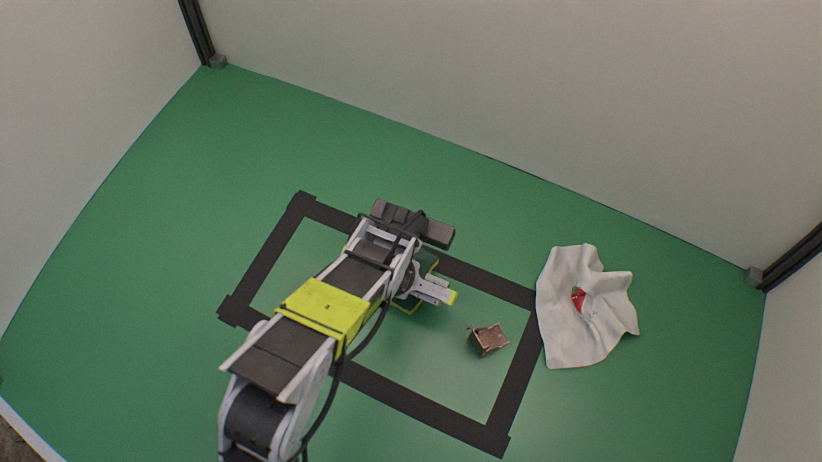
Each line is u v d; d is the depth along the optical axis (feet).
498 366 2.699
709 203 2.673
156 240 3.016
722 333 2.767
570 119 2.700
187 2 3.102
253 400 1.419
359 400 2.614
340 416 2.575
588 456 2.477
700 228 2.877
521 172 3.253
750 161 2.279
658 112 2.361
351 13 2.755
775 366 2.416
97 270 2.919
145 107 3.319
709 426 2.520
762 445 2.186
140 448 2.455
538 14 2.235
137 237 3.024
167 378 2.637
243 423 1.385
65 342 2.702
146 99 3.293
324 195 3.163
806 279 2.406
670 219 2.953
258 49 3.400
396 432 2.542
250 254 2.980
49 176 2.718
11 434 4.882
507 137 3.063
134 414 2.537
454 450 2.502
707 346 2.733
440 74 2.871
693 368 2.676
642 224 3.094
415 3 2.505
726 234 2.796
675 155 2.529
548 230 3.067
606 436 2.521
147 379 2.630
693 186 2.637
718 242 2.889
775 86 1.861
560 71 2.459
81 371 2.629
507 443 2.515
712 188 2.571
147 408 2.557
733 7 1.690
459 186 3.200
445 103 3.061
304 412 1.445
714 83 2.048
